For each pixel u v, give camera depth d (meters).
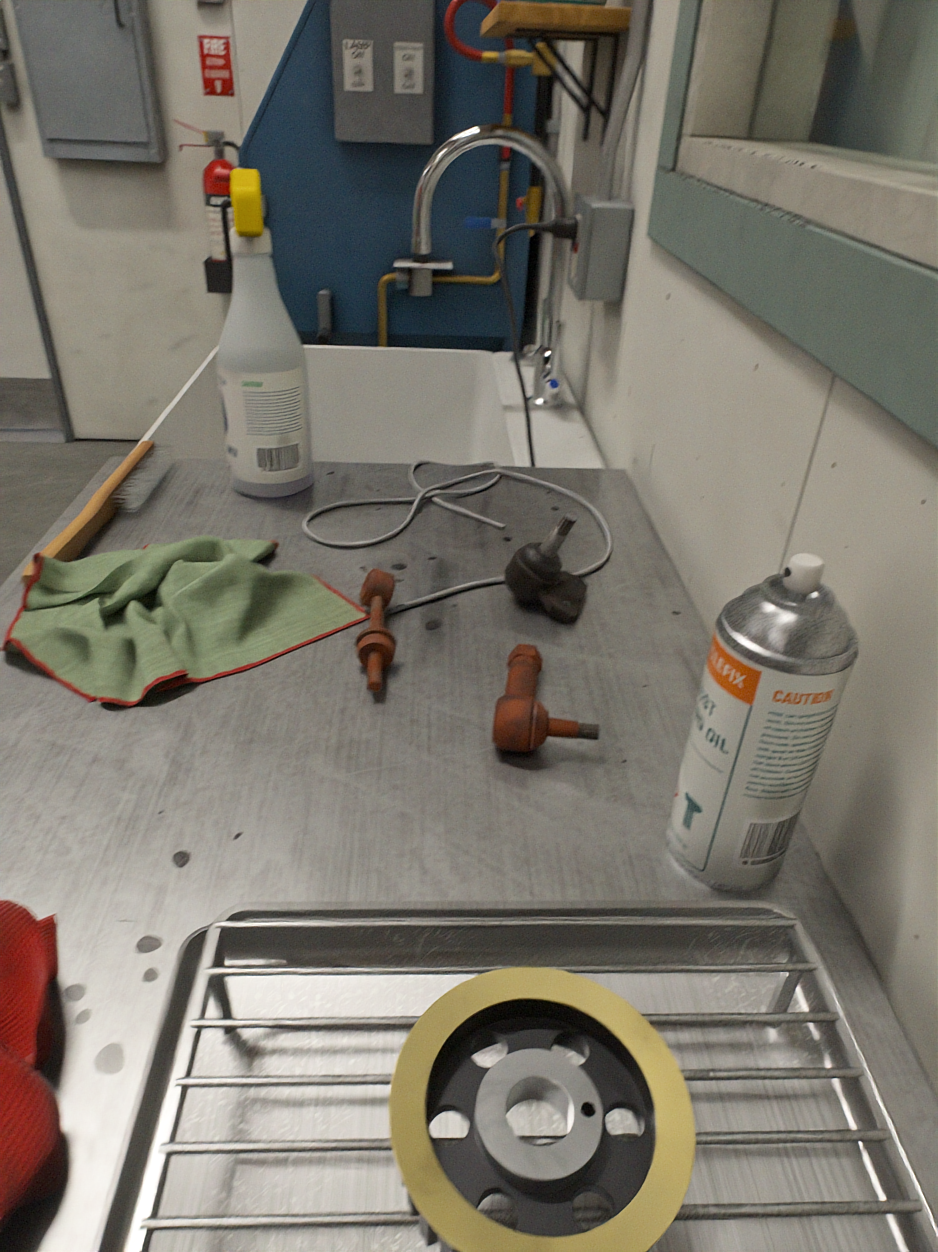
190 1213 0.314
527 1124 0.346
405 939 0.404
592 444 1.129
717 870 0.451
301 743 0.542
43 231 2.913
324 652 0.629
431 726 0.562
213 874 0.451
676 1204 0.244
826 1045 0.378
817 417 0.502
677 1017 0.324
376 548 0.770
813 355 0.491
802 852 0.482
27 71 2.579
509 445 1.143
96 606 0.629
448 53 1.537
